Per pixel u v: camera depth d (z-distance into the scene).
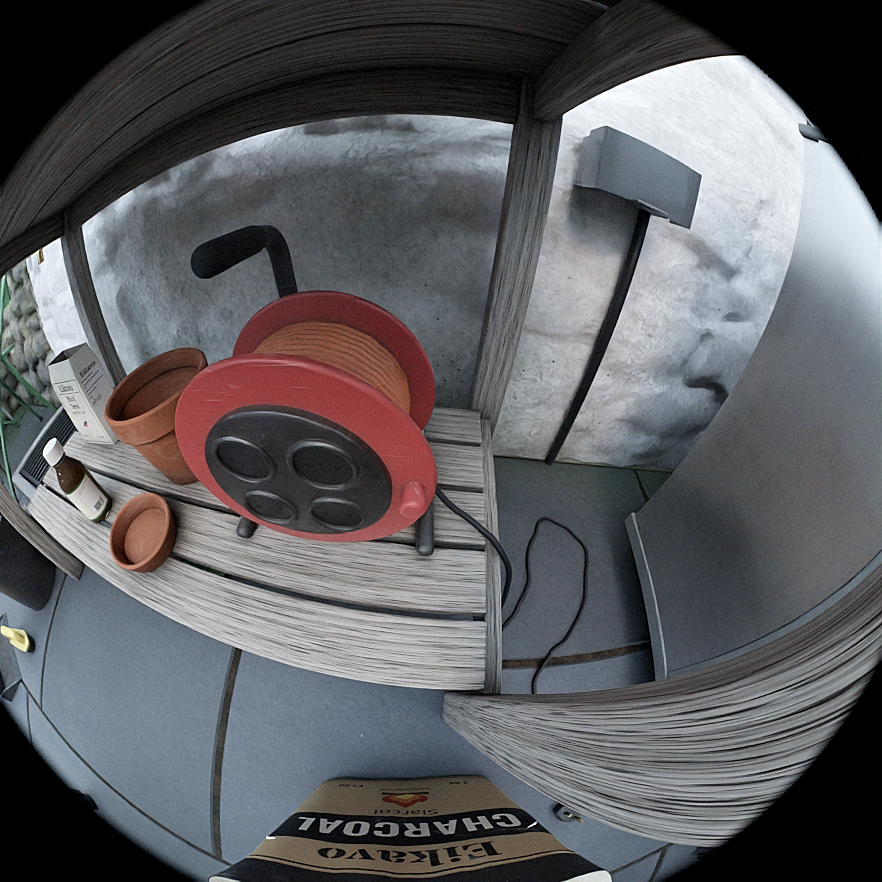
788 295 0.152
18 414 0.647
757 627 0.161
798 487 0.156
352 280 0.467
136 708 0.216
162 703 0.250
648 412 0.594
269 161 0.299
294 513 0.223
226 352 0.560
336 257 0.428
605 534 0.578
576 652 0.409
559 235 0.375
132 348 0.544
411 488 0.205
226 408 0.161
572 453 0.718
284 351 0.188
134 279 0.407
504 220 0.288
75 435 0.364
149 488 0.330
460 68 0.152
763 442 0.217
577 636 0.430
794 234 0.190
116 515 0.280
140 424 0.227
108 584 0.365
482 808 0.148
